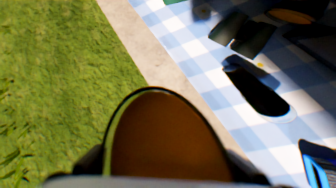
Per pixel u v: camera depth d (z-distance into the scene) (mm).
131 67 1132
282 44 313
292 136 275
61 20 1588
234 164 64
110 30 1290
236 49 315
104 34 1302
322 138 261
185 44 386
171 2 405
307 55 295
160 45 1092
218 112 324
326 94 272
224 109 322
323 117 266
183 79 977
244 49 303
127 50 1181
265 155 281
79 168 58
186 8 409
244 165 59
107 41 1304
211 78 345
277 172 270
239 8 361
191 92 941
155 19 435
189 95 941
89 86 1257
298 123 276
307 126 271
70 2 1607
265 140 286
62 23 1571
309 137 267
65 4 1629
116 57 1232
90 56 1331
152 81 1048
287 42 311
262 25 310
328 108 267
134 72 1114
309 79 285
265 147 284
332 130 259
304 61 294
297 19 282
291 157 268
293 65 299
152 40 1125
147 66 1088
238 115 311
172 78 1004
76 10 1543
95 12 1405
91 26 1414
